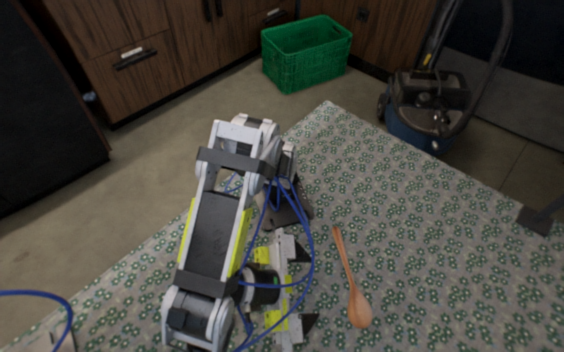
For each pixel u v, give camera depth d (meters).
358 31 2.298
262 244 0.742
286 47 2.409
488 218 0.813
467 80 2.069
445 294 0.686
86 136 1.548
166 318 0.391
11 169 1.394
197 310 0.397
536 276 0.723
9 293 0.337
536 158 1.940
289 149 0.686
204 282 0.401
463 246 0.760
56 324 0.628
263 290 0.519
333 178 0.876
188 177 1.753
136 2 1.600
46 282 1.377
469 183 0.883
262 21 2.327
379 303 0.668
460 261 0.735
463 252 0.750
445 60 2.090
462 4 1.863
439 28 1.783
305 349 0.609
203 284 0.401
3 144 1.327
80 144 1.547
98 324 0.627
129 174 1.752
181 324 0.388
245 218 0.404
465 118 1.407
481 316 0.662
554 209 0.752
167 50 1.864
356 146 0.959
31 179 1.471
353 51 2.417
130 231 1.534
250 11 2.191
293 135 0.980
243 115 0.476
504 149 1.980
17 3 1.171
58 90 1.354
